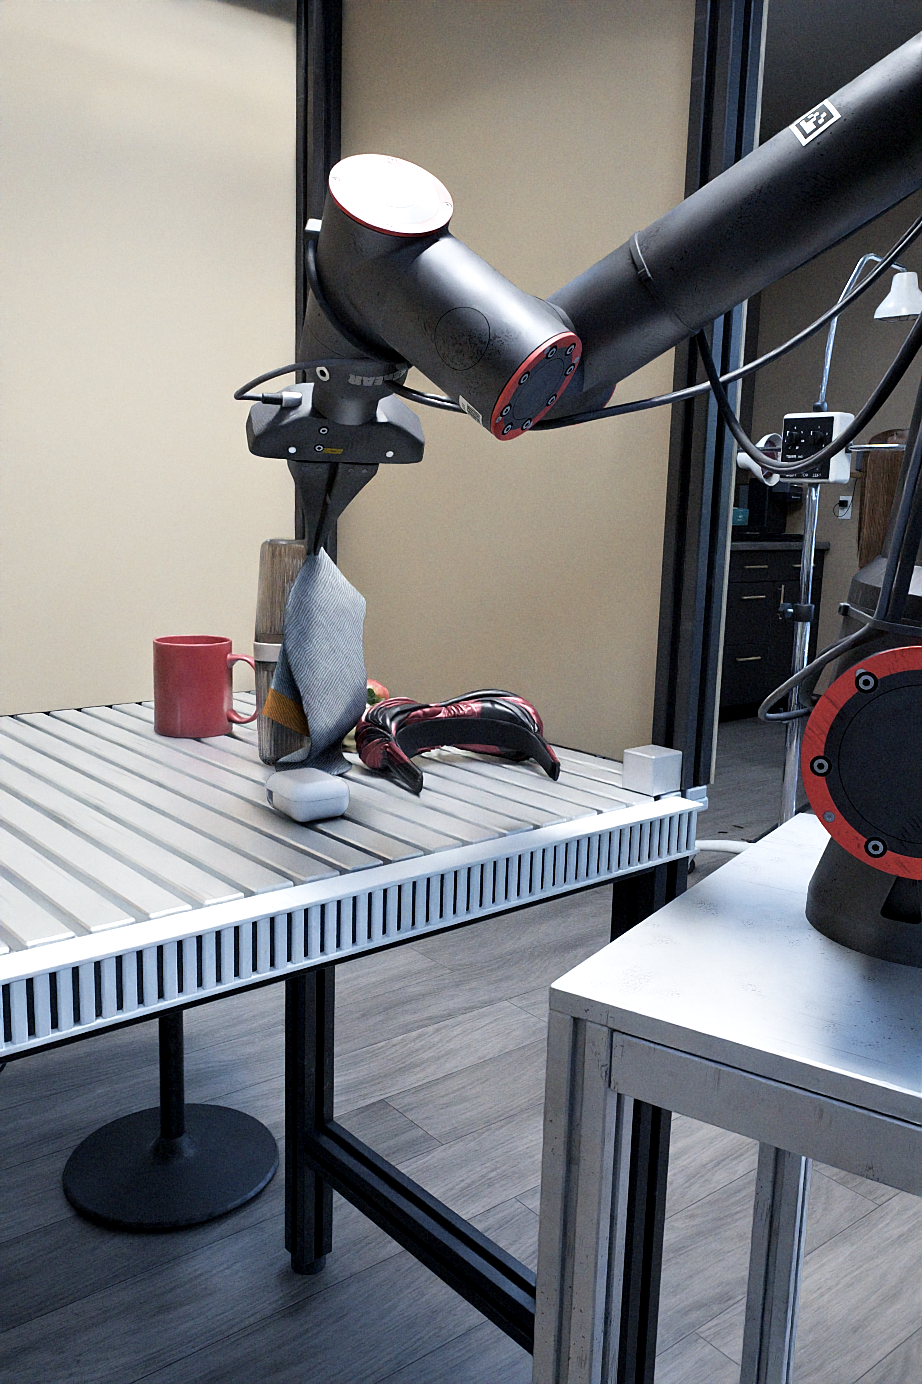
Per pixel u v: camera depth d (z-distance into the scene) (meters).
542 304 0.724
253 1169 1.789
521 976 2.585
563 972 2.613
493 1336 1.474
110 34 1.205
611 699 1.113
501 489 1.204
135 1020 0.693
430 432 1.285
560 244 1.108
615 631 1.101
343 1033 2.287
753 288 0.735
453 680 1.294
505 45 1.140
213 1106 1.971
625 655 1.094
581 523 1.121
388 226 0.686
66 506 1.250
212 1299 1.526
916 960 0.686
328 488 0.917
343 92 1.349
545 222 1.121
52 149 1.184
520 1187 1.794
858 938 0.707
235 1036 2.261
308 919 0.721
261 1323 1.485
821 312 5.757
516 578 1.200
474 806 0.935
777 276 0.732
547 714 1.183
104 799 0.923
